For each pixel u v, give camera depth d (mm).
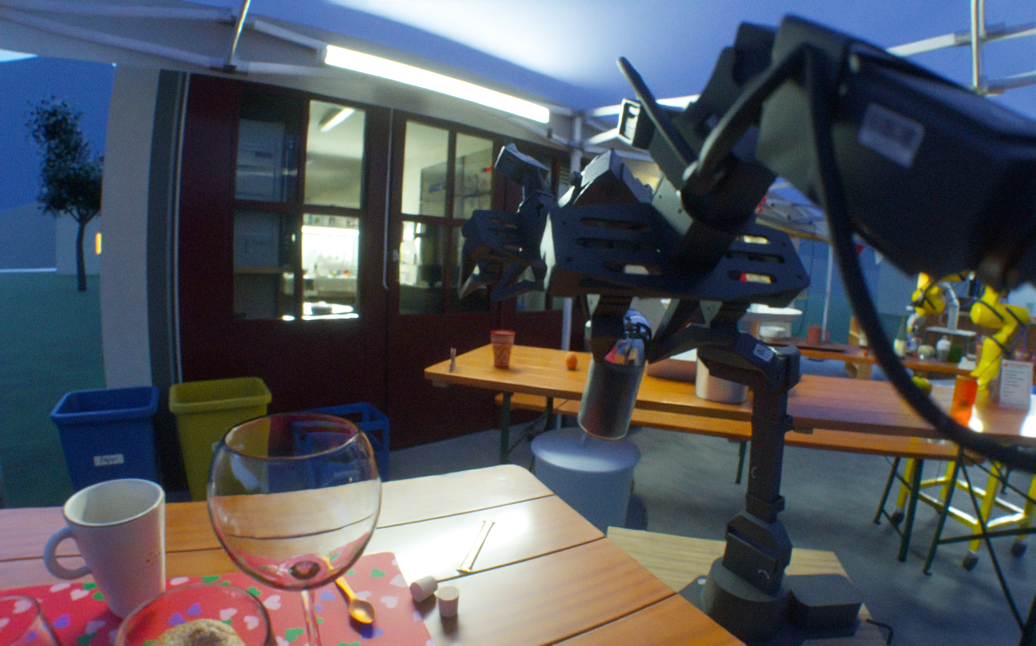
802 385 1404
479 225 432
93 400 1551
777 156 127
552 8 1811
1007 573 1329
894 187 91
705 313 267
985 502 1361
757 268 238
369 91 1937
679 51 2194
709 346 517
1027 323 1409
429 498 636
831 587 606
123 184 1617
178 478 1880
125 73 1536
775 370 485
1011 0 1661
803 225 5520
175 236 1787
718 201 191
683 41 2120
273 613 377
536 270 520
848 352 2135
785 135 121
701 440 2991
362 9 1672
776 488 575
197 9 1421
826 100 99
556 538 551
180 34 1414
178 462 1877
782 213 4869
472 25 1874
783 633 572
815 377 1529
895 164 89
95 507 343
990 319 1496
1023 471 82
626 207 250
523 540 545
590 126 2825
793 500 2125
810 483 2309
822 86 99
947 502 1373
